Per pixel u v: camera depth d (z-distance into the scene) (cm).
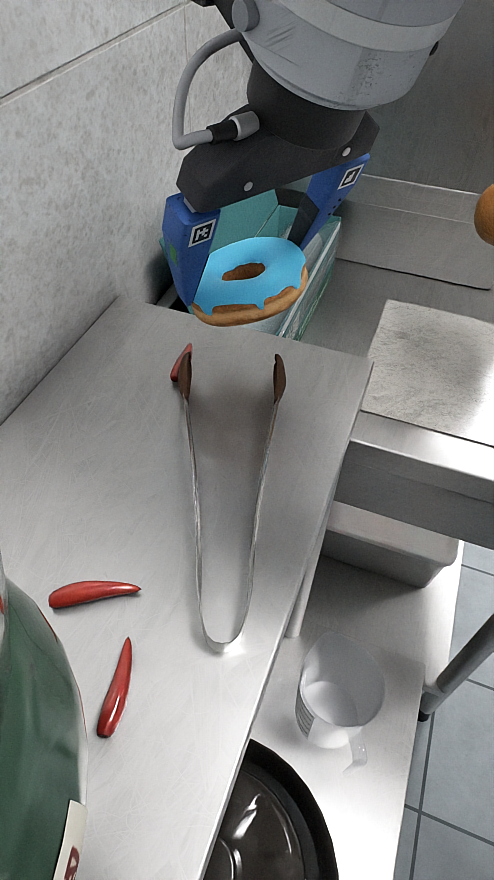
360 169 37.5
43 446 42.1
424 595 121.7
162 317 52.8
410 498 74.6
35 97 37.7
